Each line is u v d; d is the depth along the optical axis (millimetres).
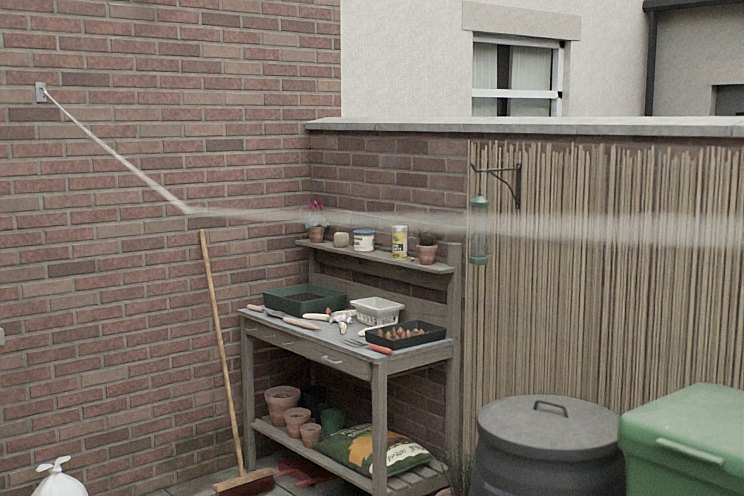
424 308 3636
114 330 3712
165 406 3929
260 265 4180
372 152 3889
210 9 3820
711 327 2626
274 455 4369
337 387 4319
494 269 3333
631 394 2884
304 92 4221
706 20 5888
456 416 3586
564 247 3049
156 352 3863
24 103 3337
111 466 3787
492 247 3351
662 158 2714
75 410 3641
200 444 4083
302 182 4285
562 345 3100
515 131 3157
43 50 3359
